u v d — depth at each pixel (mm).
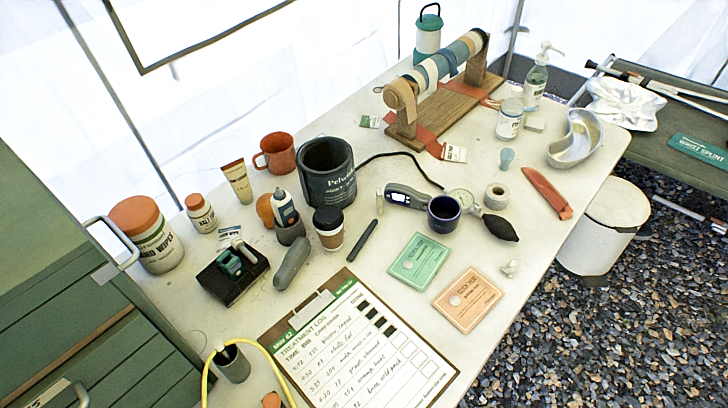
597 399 1389
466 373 742
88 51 830
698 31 1848
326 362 757
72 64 818
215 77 1077
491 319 808
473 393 1414
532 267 882
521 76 2540
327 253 922
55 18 765
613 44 2094
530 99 1198
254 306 842
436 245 918
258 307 840
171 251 881
